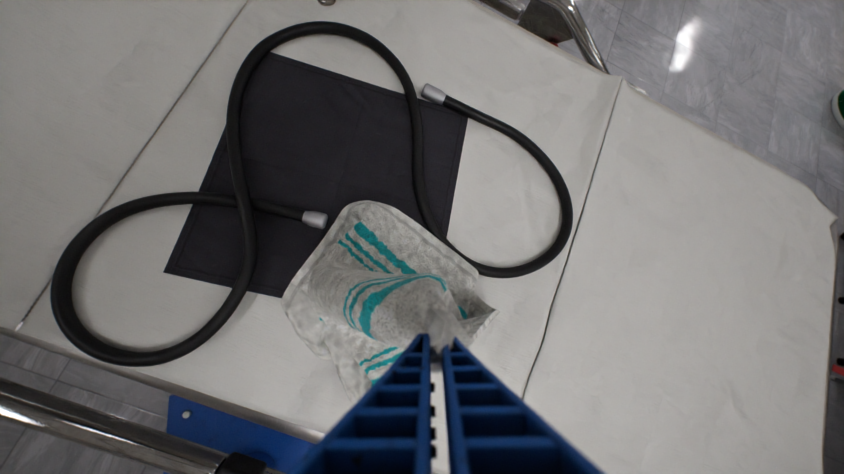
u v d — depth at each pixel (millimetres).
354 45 397
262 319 324
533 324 377
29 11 318
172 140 336
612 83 457
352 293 179
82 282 299
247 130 353
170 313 308
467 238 383
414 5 425
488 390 68
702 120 1408
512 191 406
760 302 453
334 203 358
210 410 852
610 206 430
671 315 421
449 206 384
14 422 280
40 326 288
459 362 86
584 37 517
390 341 149
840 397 1295
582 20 501
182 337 305
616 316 402
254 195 342
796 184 507
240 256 329
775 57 1579
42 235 299
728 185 479
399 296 132
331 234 347
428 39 420
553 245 391
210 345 308
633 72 1376
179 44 354
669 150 468
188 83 350
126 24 347
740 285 451
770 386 433
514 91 433
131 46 342
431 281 134
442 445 333
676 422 396
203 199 320
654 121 472
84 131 320
